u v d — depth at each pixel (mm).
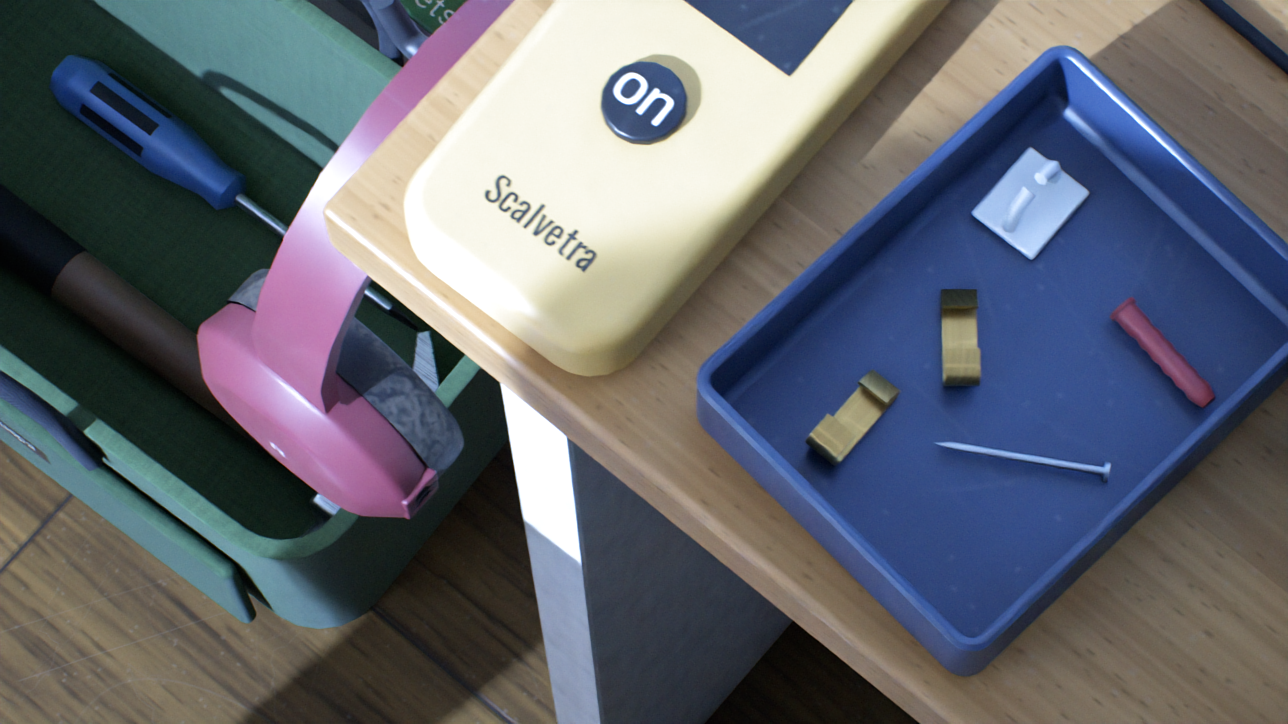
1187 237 882
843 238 856
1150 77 897
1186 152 862
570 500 1110
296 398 1102
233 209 1671
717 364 847
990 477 864
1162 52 899
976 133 867
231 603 1567
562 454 1067
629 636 1323
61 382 1647
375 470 1108
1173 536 862
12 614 1621
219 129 1683
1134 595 858
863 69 875
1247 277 878
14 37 1698
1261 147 892
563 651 1327
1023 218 880
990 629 828
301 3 1524
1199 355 873
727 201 863
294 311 1054
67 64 1671
